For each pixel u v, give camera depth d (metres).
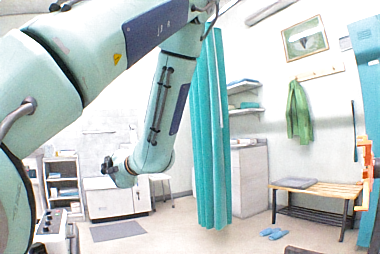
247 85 2.647
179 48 0.360
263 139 2.641
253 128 2.838
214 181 1.712
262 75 2.650
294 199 2.215
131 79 3.304
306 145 2.103
